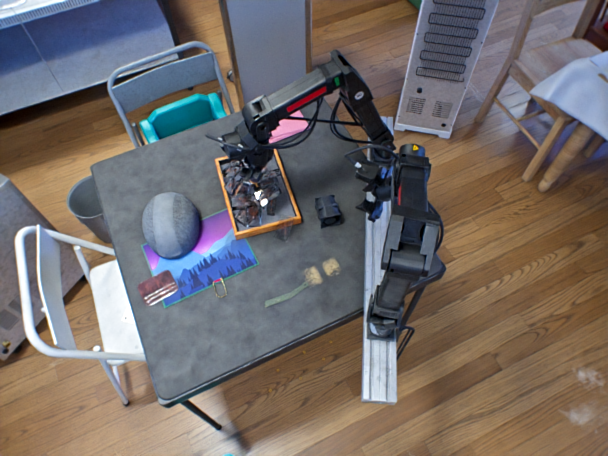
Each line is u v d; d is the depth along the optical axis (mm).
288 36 2128
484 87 2664
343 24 3018
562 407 1747
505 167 2355
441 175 2343
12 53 2630
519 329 1911
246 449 1712
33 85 2479
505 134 2471
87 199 2151
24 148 2545
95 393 1838
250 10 1979
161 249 1277
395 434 1720
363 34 2956
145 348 1196
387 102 2628
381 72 2762
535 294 1989
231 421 1765
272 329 1210
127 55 2581
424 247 805
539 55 2122
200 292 1273
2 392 1852
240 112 1631
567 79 1716
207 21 3088
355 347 1898
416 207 834
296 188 1447
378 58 2829
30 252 1697
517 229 2162
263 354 1178
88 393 1839
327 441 1716
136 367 1887
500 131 2484
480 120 2499
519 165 2359
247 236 1352
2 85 2488
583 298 1972
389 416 1754
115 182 1486
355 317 1257
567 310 1946
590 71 1662
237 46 2118
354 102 1122
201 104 1798
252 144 1098
